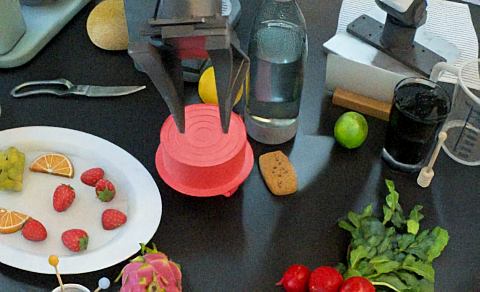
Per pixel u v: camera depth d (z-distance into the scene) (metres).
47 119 0.893
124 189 0.771
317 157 0.796
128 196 0.761
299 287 0.625
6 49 0.961
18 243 0.724
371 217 0.683
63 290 0.612
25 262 0.685
